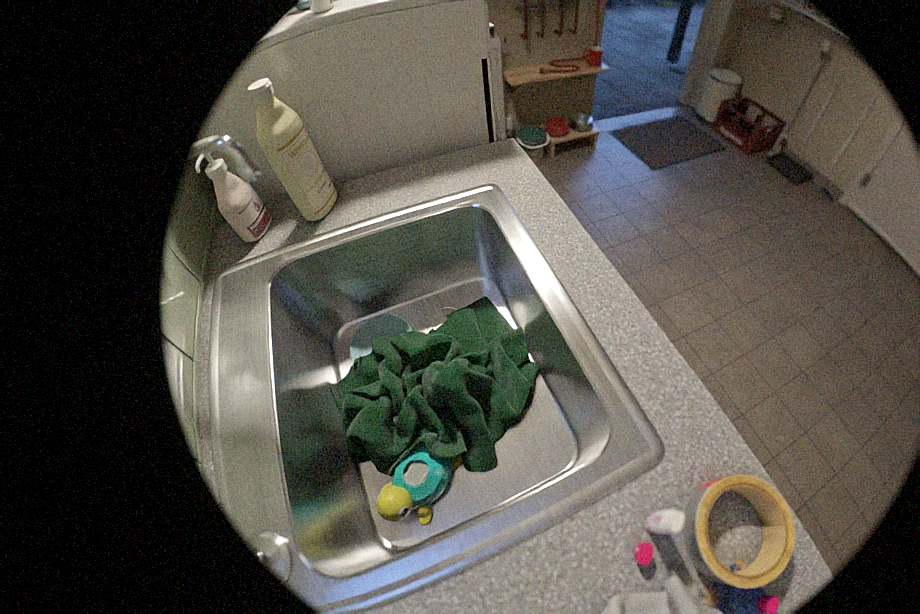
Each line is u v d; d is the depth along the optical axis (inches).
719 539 13.03
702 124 102.86
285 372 17.23
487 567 12.23
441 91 24.42
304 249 20.55
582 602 11.69
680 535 13.12
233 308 17.85
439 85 24.01
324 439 18.21
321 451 17.34
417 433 21.63
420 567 11.97
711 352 58.06
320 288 22.68
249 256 20.18
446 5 20.01
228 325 17.22
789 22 75.79
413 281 26.39
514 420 21.87
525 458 21.46
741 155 94.16
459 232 25.01
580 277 20.41
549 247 21.66
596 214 76.19
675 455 14.97
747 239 74.35
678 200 80.48
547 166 85.37
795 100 85.28
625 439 15.21
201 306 17.91
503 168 26.05
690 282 66.52
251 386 15.43
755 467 14.72
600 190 81.01
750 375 55.90
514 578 12.07
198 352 16.29
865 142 73.06
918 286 70.11
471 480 20.55
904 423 51.12
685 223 76.04
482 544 12.59
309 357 20.65
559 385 21.96
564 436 22.35
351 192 23.88
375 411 19.38
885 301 66.70
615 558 12.61
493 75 68.86
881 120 66.78
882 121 66.65
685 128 99.98
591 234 72.58
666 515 11.74
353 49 19.50
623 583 12.10
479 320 26.80
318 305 23.28
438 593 11.57
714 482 12.94
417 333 24.70
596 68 74.51
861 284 69.00
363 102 22.40
